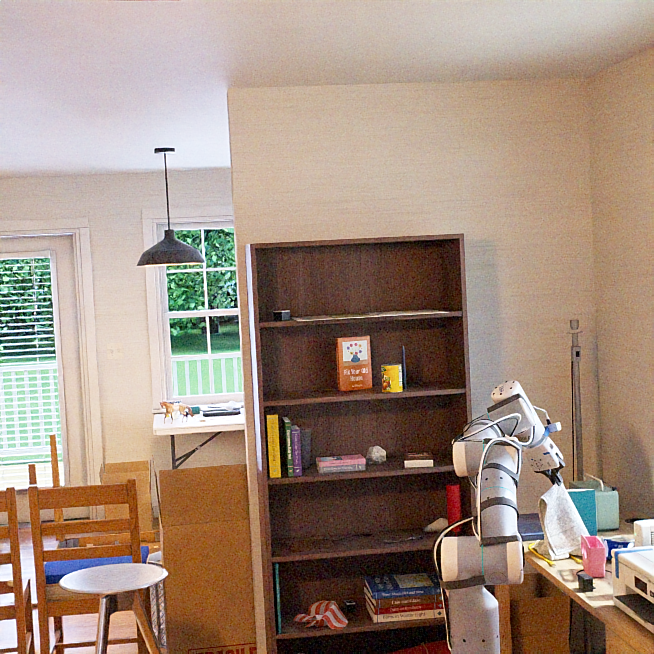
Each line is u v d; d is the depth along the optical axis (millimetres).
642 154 4186
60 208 8061
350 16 3286
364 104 4571
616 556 3152
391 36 3612
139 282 8156
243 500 4731
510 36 3714
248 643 4763
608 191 4526
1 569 6987
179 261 6456
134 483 4651
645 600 3053
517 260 4682
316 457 4571
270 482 4272
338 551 4328
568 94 4680
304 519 4576
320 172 4559
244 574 4750
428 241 4593
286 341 4535
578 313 4726
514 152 4660
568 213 4702
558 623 4348
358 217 4587
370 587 4448
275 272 4517
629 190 4322
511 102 4650
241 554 4743
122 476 7476
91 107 4820
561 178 4691
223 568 4733
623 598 3080
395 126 4591
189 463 8259
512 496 3039
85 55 3669
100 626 3742
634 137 4248
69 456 8258
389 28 3485
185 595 4712
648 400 4259
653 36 3843
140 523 7514
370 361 4503
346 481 4592
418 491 4633
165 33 3391
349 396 4298
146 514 7518
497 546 2872
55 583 4750
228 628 4747
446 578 2887
